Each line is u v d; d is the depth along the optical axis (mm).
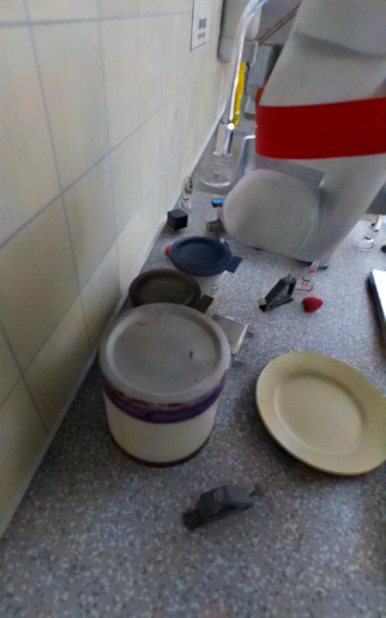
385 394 385
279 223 313
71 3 224
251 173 321
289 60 252
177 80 535
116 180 362
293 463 318
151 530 270
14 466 266
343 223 309
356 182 284
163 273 394
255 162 1141
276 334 442
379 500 300
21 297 232
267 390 359
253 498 293
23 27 186
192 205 696
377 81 247
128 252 456
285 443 313
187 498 289
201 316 300
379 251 619
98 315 388
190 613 236
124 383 243
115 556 256
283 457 322
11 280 217
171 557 258
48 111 221
